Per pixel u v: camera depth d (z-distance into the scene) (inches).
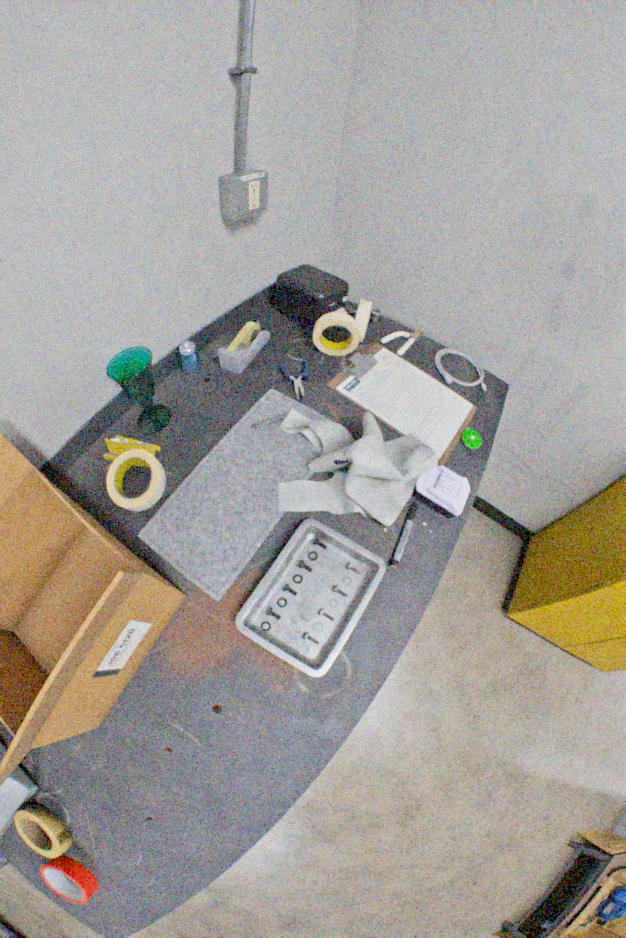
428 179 25.41
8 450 12.78
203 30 6.57
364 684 17.16
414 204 28.86
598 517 36.71
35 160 7.71
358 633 18.83
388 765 37.54
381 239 34.96
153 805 11.38
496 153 18.72
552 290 26.61
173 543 20.66
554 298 27.10
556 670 44.96
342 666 17.71
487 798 32.16
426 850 26.92
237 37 8.39
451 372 31.67
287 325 33.23
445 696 43.90
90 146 9.74
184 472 23.60
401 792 34.60
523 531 57.76
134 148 12.10
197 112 12.90
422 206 28.55
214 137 15.75
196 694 16.06
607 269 20.18
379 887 22.22
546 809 27.78
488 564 56.57
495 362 38.57
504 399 30.57
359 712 16.21
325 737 15.29
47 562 17.63
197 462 24.11
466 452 26.52
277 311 34.53
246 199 21.05
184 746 14.14
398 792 34.63
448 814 31.24
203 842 10.31
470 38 8.15
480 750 37.99
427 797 33.71
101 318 19.43
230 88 12.61
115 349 22.29
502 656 47.29
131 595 12.50
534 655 47.00
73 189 11.14
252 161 20.27
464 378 31.44
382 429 26.96
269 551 21.18
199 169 17.25
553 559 43.92
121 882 6.40
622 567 26.49
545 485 46.81
